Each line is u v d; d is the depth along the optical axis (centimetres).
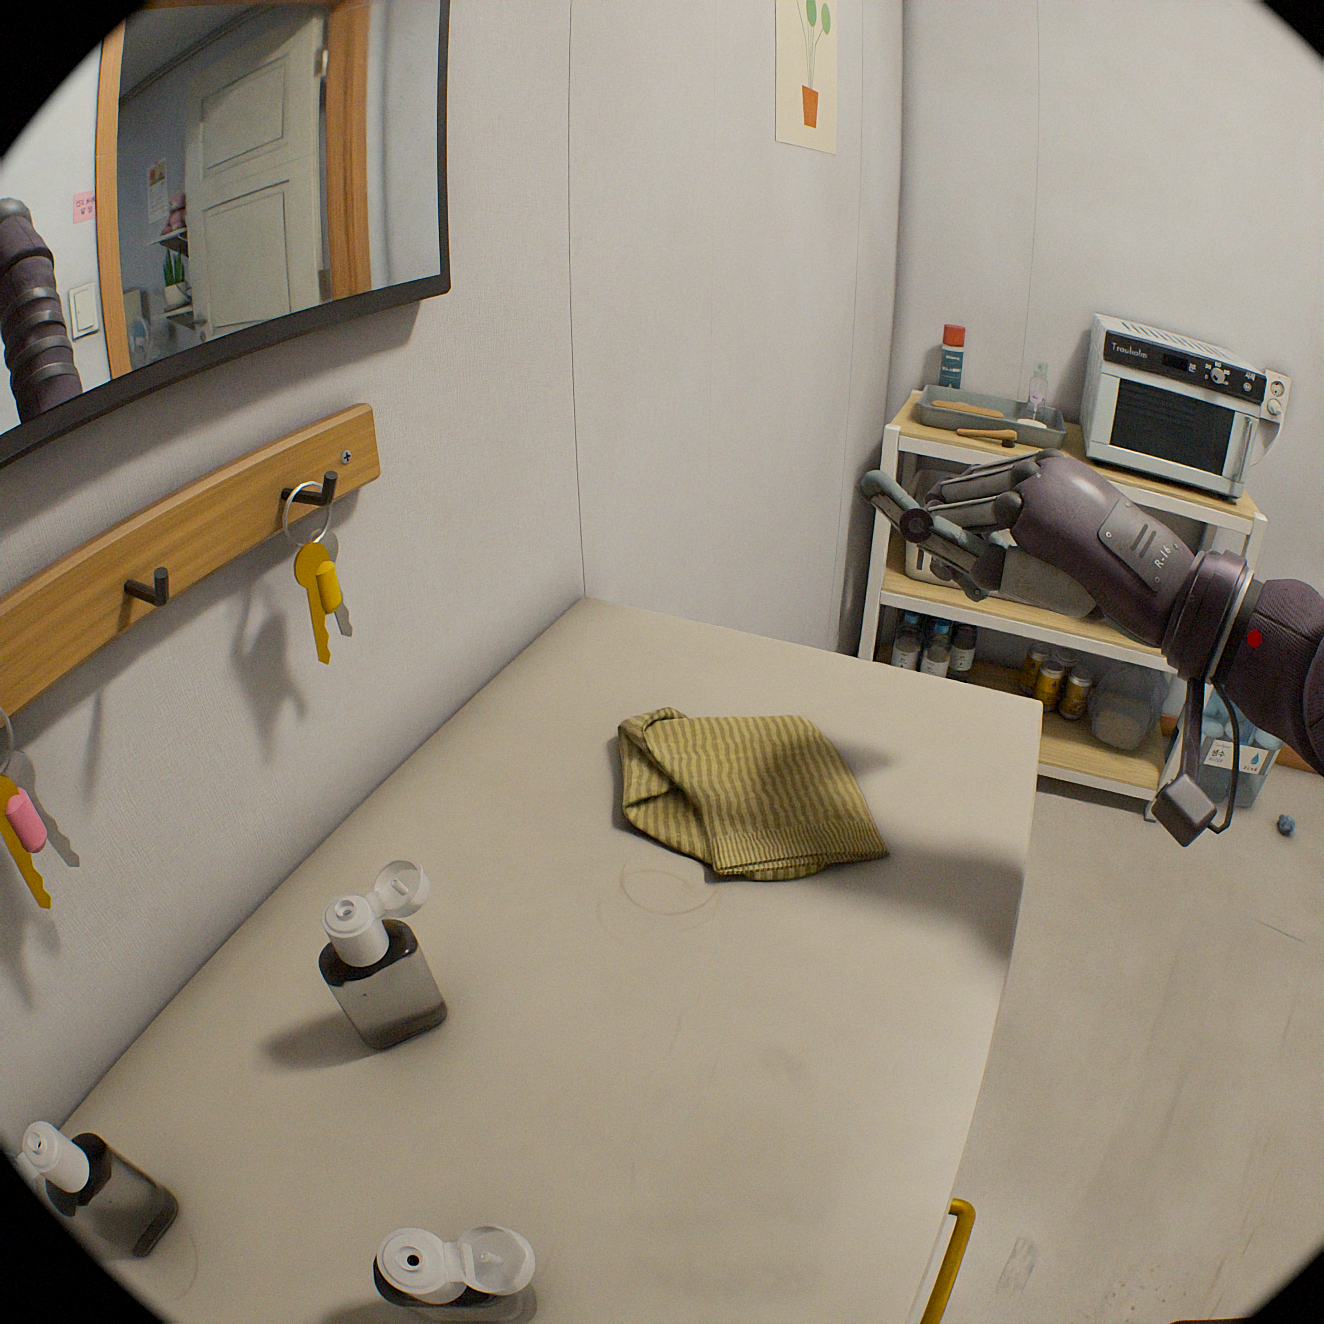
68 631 21.2
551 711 49.7
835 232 107.5
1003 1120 104.1
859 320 134.0
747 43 62.8
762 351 89.1
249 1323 16.0
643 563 72.2
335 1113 25.6
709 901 37.1
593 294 52.7
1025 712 49.9
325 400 33.1
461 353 41.6
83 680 23.4
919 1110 27.1
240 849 33.5
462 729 47.9
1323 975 115.4
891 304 161.1
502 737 47.4
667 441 70.8
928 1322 24.7
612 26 42.7
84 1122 21.2
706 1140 26.3
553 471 54.4
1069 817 164.6
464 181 36.6
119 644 25.0
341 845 38.9
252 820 34.1
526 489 51.8
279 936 33.2
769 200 79.6
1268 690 26.8
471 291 40.6
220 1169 21.8
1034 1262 80.5
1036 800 169.9
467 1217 22.6
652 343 63.2
